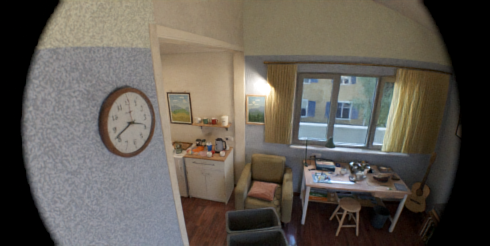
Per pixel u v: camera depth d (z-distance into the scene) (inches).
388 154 107.64
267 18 102.53
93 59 24.81
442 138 96.83
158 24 37.87
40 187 18.23
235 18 90.80
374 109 106.75
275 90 112.66
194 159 120.83
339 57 100.23
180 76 126.02
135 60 32.86
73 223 22.48
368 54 96.04
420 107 95.33
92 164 25.82
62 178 21.34
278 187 115.95
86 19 22.67
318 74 107.72
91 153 25.64
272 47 106.90
